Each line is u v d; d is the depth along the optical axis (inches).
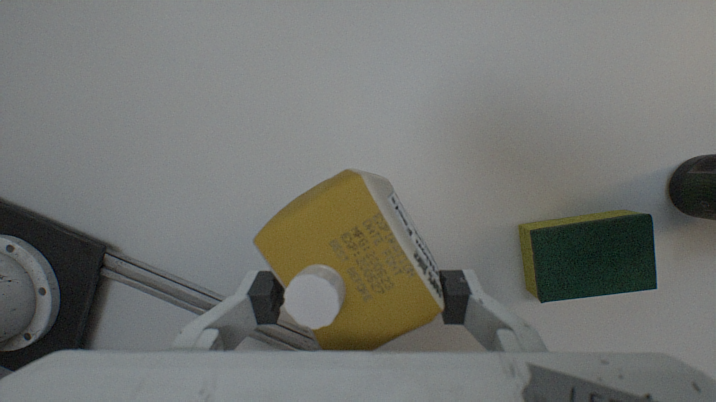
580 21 10.71
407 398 2.88
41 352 12.56
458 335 12.10
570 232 10.14
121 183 12.70
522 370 3.09
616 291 10.25
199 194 12.46
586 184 11.18
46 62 12.49
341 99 11.64
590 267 10.22
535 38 10.88
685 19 10.43
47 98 12.63
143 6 11.95
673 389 2.88
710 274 11.11
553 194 11.31
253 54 11.76
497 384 2.97
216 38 11.82
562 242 10.20
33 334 12.06
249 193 12.28
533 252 10.44
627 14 10.56
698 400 2.79
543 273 10.39
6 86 12.73
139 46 12.11
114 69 12.28
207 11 11.76
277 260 4.54
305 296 4.13
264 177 12.17
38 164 12.94
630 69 10.71
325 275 4.15
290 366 3.20
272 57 11.71
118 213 12.84
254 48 11.74
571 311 11.65
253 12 11.62
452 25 11.07
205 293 12.48
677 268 11.19
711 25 10.38
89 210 12.94
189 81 12.07
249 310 4.72
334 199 4.36
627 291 10.22
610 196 11.15
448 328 12.11
